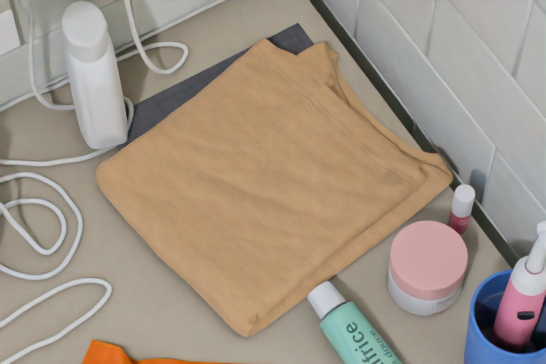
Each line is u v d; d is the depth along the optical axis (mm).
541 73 1107
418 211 1293
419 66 1308
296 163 1293
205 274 1237
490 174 1286
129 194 1275
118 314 1245
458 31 1202
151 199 1274
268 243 1256
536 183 1207
